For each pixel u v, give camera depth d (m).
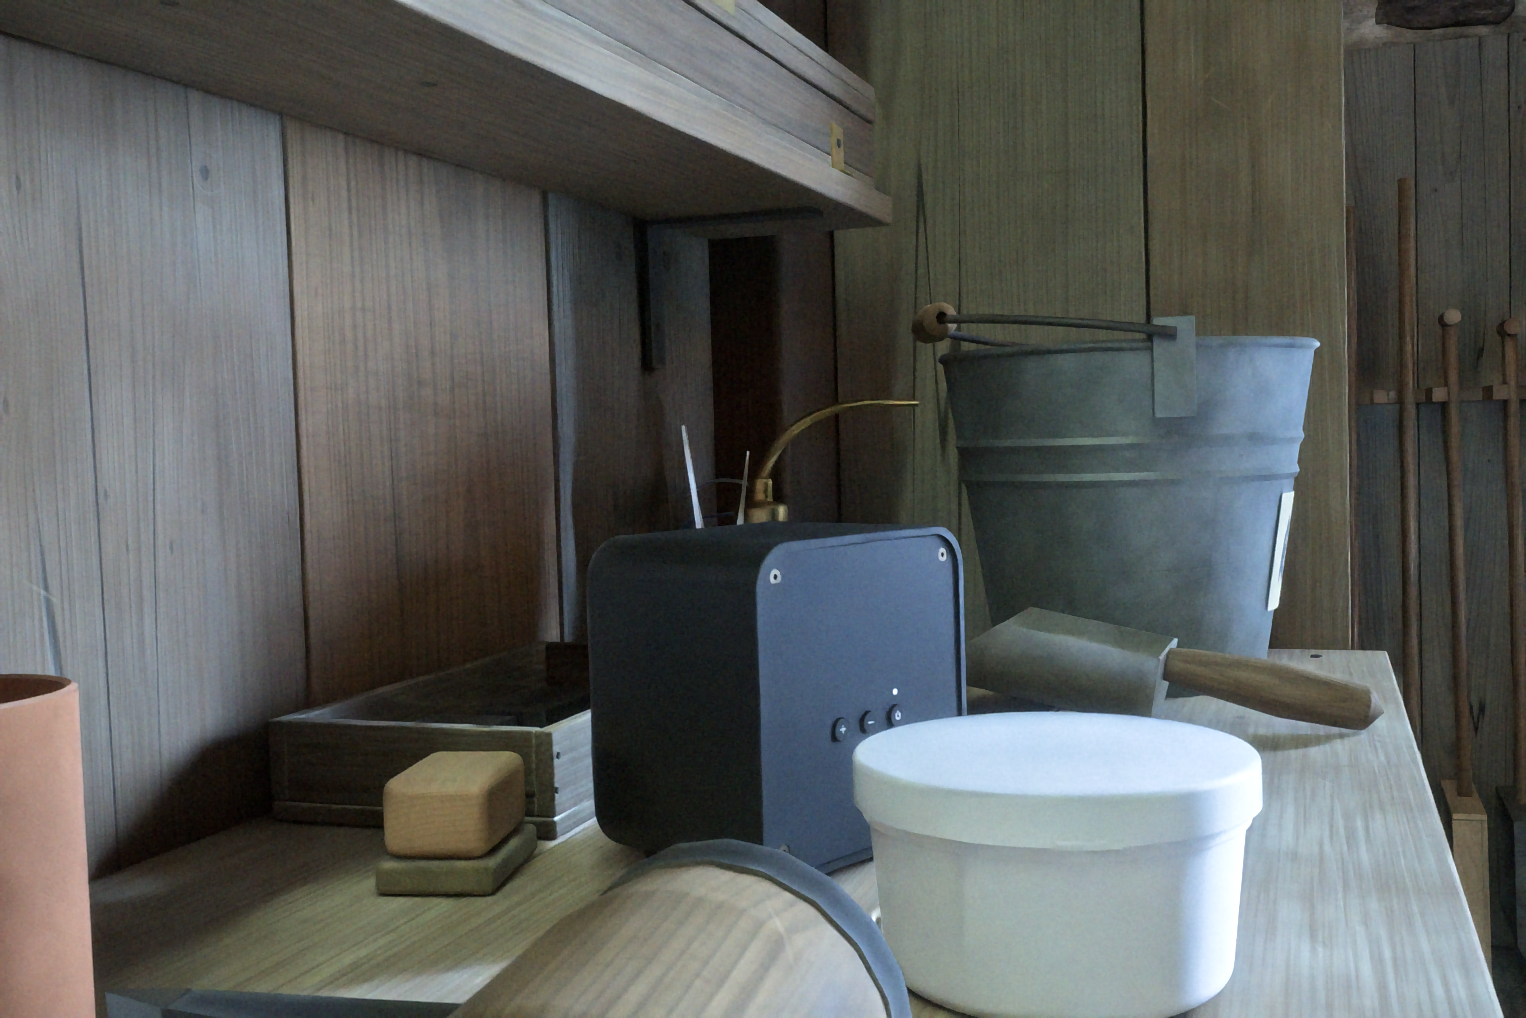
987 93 1.272
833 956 0.285
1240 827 0.422
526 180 0.906
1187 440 0.870
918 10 1.288
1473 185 2.691
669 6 0.784
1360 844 0.583
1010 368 0.900
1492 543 2.712
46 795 0.398
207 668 0.662
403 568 0.808
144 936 0.519
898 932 0.439
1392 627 2.776
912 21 1.290
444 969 0.476
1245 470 0.885
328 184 0.751
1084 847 0.396
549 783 0.623
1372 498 2.776
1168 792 0.401
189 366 0.654
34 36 0.562
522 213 0.935
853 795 0.453
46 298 0.581
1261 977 0.448
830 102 1.047
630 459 1.076
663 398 1.132
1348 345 2.608
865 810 0.439
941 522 1.306
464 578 0.866
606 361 1.041
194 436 0.657
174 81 0.648
